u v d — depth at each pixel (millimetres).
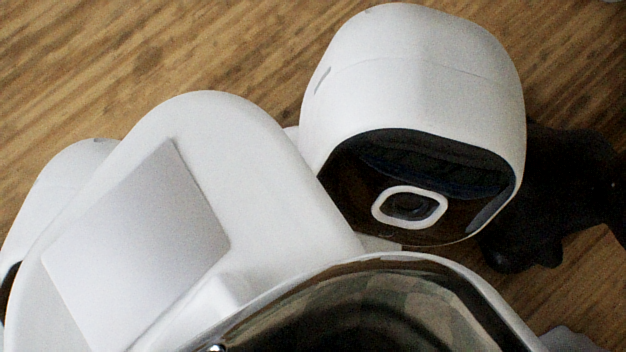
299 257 178
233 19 377
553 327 428
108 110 361
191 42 371
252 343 110
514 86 297
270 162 178
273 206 178
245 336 112
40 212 257
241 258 178
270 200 178
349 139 286
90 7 358
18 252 256
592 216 352
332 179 300
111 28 361
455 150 285
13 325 176
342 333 105
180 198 177
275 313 114
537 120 423
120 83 363
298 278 122
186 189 177
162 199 177
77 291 176
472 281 110
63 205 255
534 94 423
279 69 383
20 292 176
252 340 111
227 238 178
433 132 281
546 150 372
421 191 297
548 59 425
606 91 435
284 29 384
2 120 349
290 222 178
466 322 102
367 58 286
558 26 426
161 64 368
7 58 349
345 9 392
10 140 350
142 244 177
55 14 354
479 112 285
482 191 298
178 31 370
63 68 356
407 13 292
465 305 105
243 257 178
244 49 378
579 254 432
